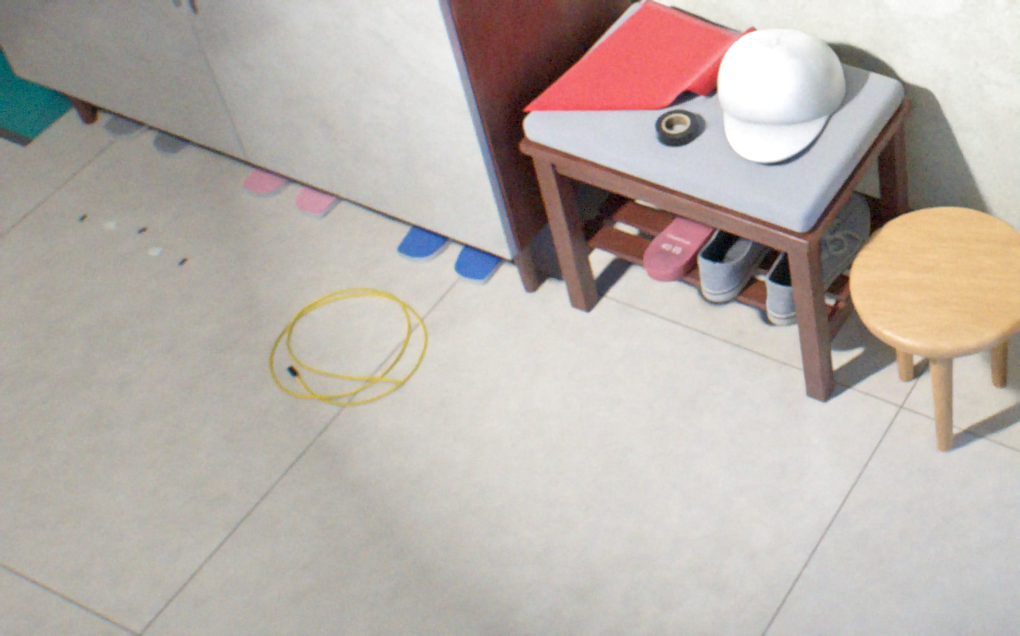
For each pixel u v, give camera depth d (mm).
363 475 2638
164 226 3047
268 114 2812
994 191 2788
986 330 2427
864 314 2459
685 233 2768
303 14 2578
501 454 2659
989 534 2525
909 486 2592
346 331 2853
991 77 2627
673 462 2638
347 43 2573
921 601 2447
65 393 2775
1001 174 2755
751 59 2514
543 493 2603
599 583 2485
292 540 2555
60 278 2962
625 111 2599
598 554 2521
